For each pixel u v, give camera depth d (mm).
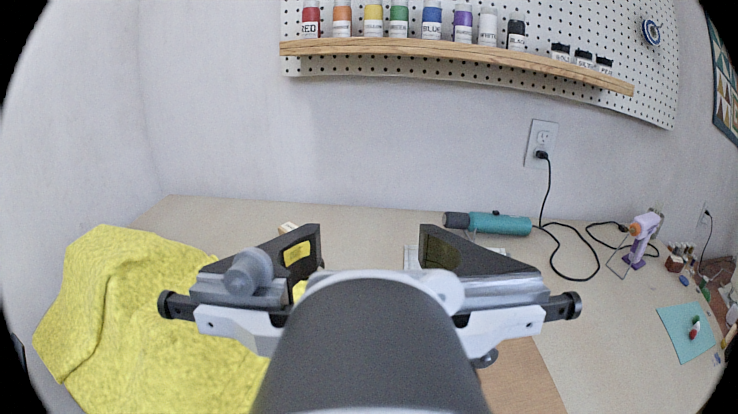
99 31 371
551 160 598
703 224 593
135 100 583
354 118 604
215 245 523
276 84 580
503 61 396
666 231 639
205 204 674
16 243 210
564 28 426
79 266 290
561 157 591
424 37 429
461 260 129
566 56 399
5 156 157
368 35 433
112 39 429
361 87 571
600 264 480
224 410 239
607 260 490
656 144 525
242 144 655
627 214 634
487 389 280
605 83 379
